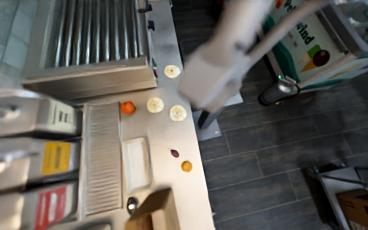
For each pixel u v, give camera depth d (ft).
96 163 1.643
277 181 4.552
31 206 1.054
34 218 1.060
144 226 1.282
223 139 4.913
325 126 5.256
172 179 1.639
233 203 4.288
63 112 1.486
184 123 1.865
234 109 5.303
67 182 1.414
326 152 4.938
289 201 4.380
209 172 4.542
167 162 1.697
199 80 0.645
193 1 7.129
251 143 4.914
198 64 0.677
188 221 1.513
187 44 6.209
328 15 3.392
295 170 4.690
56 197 1.253
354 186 4.002
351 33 3.035
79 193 1.455
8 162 1.054
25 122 1.161
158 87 2.021
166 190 1.541
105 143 1.721
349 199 3.556
